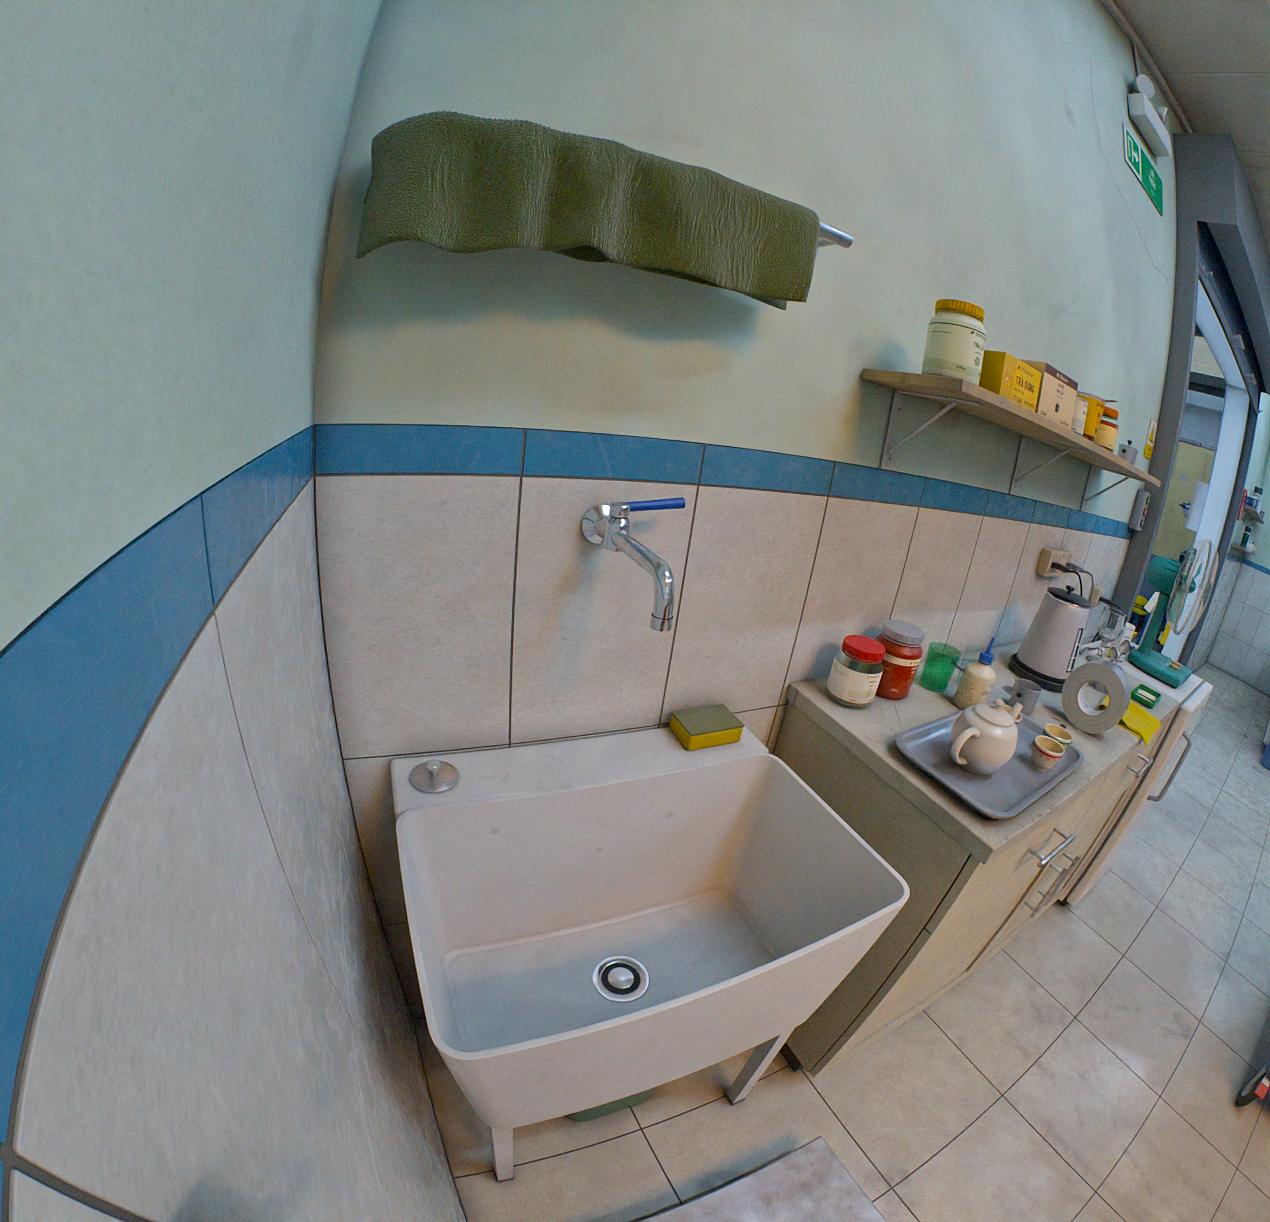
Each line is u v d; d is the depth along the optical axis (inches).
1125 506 58.11
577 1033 15.92
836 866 28.33
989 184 29.98
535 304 23.14
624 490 28.69
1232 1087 22.34
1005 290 34.46
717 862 36.33
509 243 17.96
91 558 4.31
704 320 26.65
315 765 19.01
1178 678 47.03
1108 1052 33.69
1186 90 32.68
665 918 34.60
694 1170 29.04
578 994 28.14
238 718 9.94
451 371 22.90
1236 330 61.86
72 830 3.34
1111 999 40.15
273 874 10.50
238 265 8.22
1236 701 127.28
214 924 6.36
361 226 16.22
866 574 38.76
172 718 6.45
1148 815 72.99
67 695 3.68
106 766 4.29
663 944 32.48
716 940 33.11
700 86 20.92
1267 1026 26.96
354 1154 8.63
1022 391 28.79
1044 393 30.20
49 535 3.44
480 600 27.77
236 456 10.16
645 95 20.31
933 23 22.54
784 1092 36.09
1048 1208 19.86
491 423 24.60
